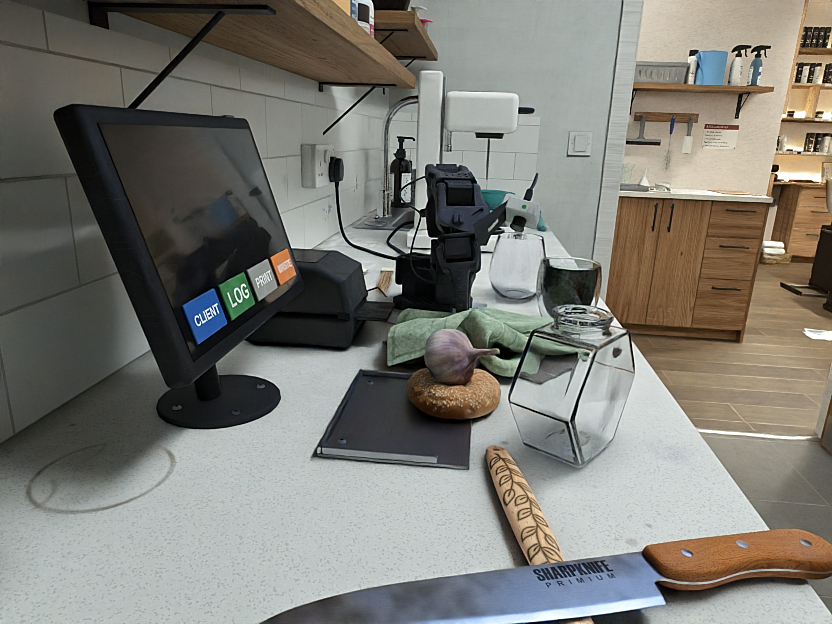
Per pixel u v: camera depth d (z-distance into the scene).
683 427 0.532
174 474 0.431
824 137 6.167
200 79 0.744
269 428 0.503
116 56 0.574
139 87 0.615
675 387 2.957
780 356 3.457
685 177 3.805
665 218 3.505
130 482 0.419
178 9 0.535
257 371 0.621
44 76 0.483
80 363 0.550
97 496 0.402
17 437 0.474
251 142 0.596
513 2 2.086
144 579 0.330
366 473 0.441
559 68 2.130
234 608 0.312
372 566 0.346
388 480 0.433
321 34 0.666
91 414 0.516
